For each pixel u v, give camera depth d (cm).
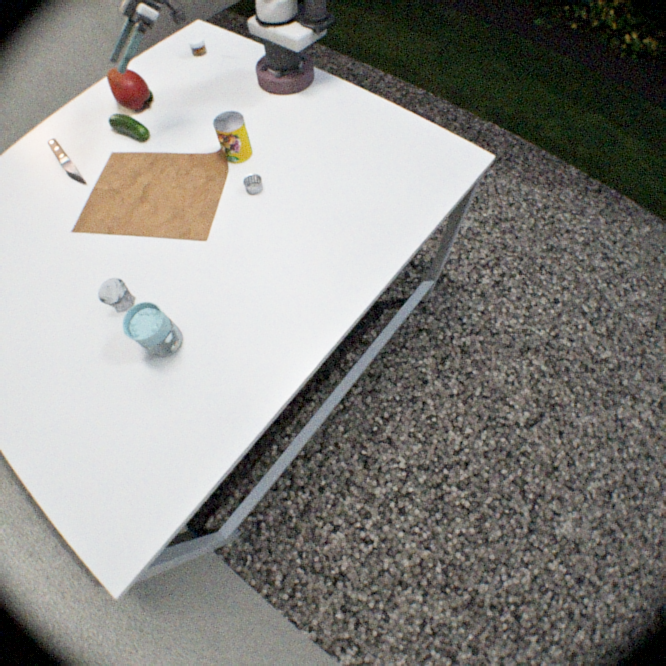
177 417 70.3
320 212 89.0
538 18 269.5
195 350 75.6
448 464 143.3
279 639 104.9
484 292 172.4
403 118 101.9
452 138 98.7
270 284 81.5
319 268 83.0
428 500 138.3
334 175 93.6
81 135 102.1
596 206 192.8
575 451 144.1
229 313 78.8
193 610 87.0
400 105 223.6
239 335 76.8
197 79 110.6
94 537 61.7
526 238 184.2
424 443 146.5
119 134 101.5
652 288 173.0
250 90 107.6
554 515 134.9
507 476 141.1
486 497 138.3
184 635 74.9
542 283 174.1
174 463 67.0
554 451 144.3
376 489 140.0
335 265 83.2
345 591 126.4
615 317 167.0
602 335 163.5
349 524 135.3
